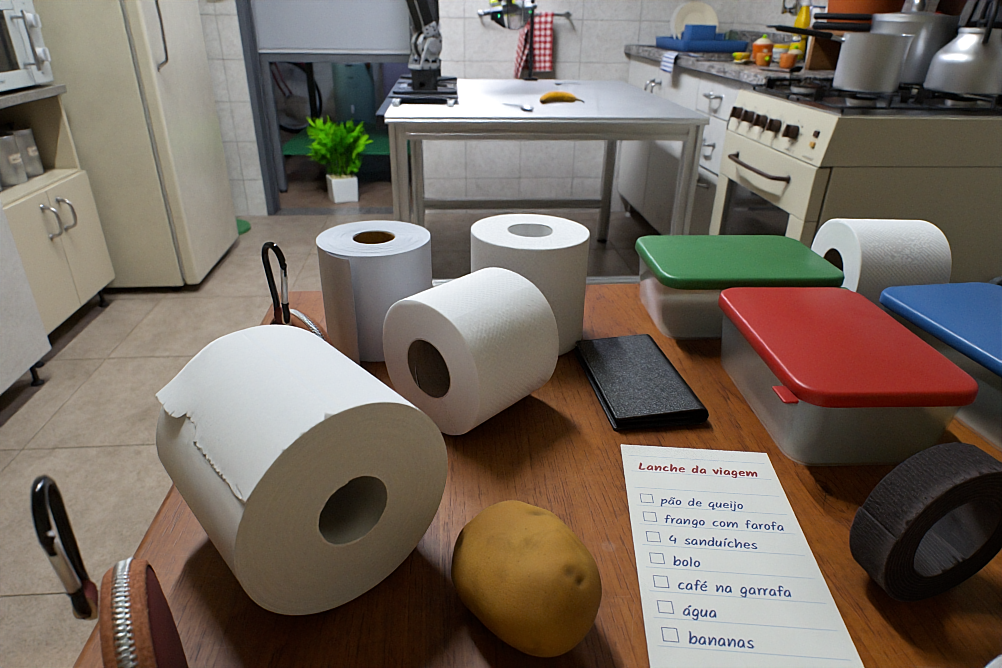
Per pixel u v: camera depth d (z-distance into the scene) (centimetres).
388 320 47.5
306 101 619.7
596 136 194.2
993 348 46.4
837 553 37.7
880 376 42.5
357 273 53.3
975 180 150.1
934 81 151.6
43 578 129.0
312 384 31.1
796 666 31.0
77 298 218.9
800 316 50.8
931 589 34.5
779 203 161.8
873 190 148.8
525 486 42.6
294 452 28.1
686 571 36.3
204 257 261.9
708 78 235.8
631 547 37.9
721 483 43.1
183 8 246.1
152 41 218.5
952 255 158.7
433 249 308.7
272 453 27.9
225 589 34.7
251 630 32.4
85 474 157.9
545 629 28.2
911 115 142.0
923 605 34.4
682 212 207.4
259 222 342.7
